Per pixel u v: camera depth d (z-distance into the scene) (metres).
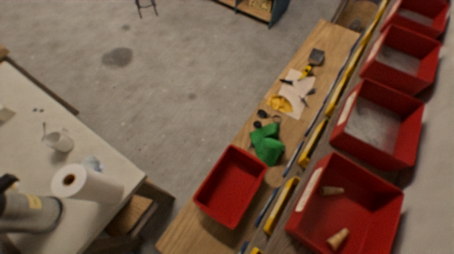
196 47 2.567
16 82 1.167
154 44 2.583
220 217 0.796
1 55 1.335
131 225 1.412
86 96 2.187
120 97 2.188
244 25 2.786
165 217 1.639
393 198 0.409
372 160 0.474
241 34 2.697
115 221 1.422
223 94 2.227
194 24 2.780
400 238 0.380
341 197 0.453
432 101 0.532
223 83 2.299
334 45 1.385
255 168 0.960
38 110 1.081
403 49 0.663
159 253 1.521
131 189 0.897
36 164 0.943
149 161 1.858
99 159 0.959
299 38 2.680
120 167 0.943
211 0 3.051
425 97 0.573
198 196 0.843
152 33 2.681
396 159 0.427
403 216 0.403
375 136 0.516
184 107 2.140
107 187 0.762
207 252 0.806
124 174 0.928
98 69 2.371
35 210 0.720
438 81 0.558
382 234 0.379
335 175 0.477
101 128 2.008
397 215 0.373
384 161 0.453
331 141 0.506
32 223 0.717
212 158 1.882
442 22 0.658
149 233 1.582
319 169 0.435
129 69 2.378
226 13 2.907
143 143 1.940
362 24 1.728
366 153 0.466
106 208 0.858
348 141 0.469
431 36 0.645
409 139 0.470
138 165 1.838
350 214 0.437
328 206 0.444
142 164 1.843
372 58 0.578
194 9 2.940
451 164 0.369
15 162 0.946
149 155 1.885
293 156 0.951
